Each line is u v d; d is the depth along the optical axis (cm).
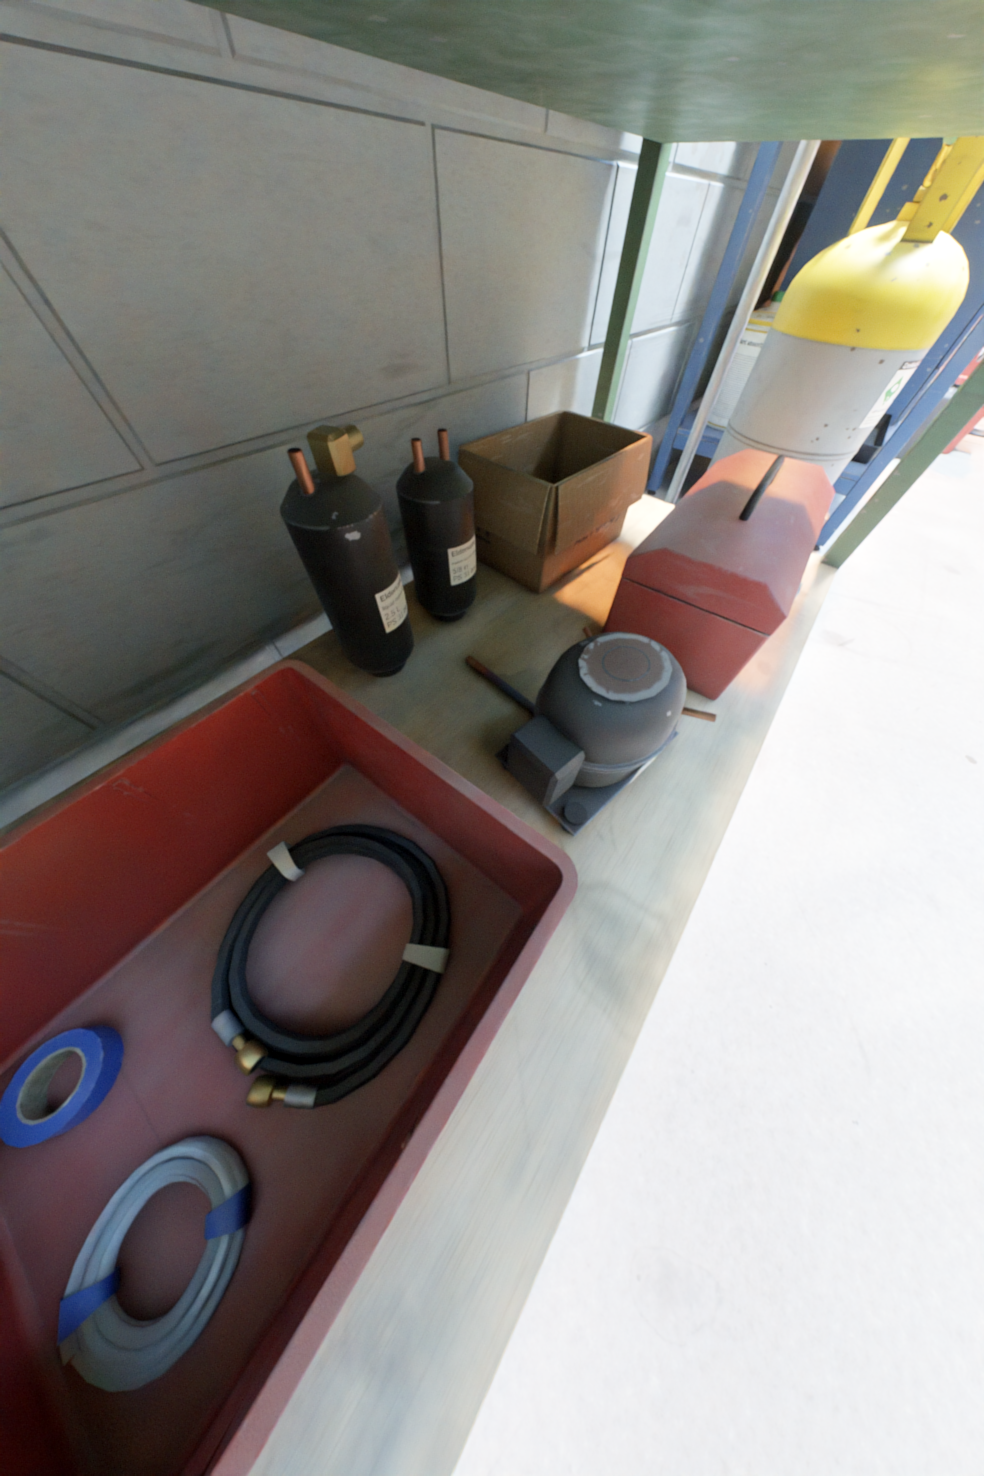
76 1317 21.1
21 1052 28.5
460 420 62.3
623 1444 31.5
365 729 29.6
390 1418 20.7
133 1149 25.9
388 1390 21.2
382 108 36.2
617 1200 39.3
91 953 29.7
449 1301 23.0
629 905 36.6
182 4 25.8
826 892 58.2
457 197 44.9
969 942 54.7
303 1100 26.5
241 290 35.1
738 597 41.3
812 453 78.7
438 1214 25.0
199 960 32.4
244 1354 21.4
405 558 69.3
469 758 45.8
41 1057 27.1
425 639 58.1
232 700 28.9
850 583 109.4
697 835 41.0
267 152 32.0
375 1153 26.0
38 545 33.6
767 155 81.2
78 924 27.7
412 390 53.1
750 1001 49.7
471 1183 25.8
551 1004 31.8
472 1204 25.3
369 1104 27.6
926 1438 32.0
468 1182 25.8
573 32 23.3
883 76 27.3
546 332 66.8
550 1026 30.9
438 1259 23.9
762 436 80.9
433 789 28.7
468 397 61.1
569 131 51.2
